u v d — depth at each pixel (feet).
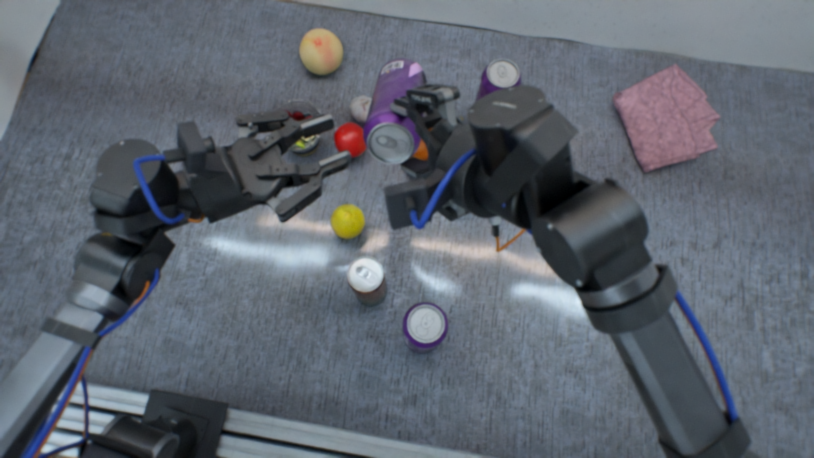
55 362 1.478
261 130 1.963
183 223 1.801
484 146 1.232
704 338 1.206
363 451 2.615
